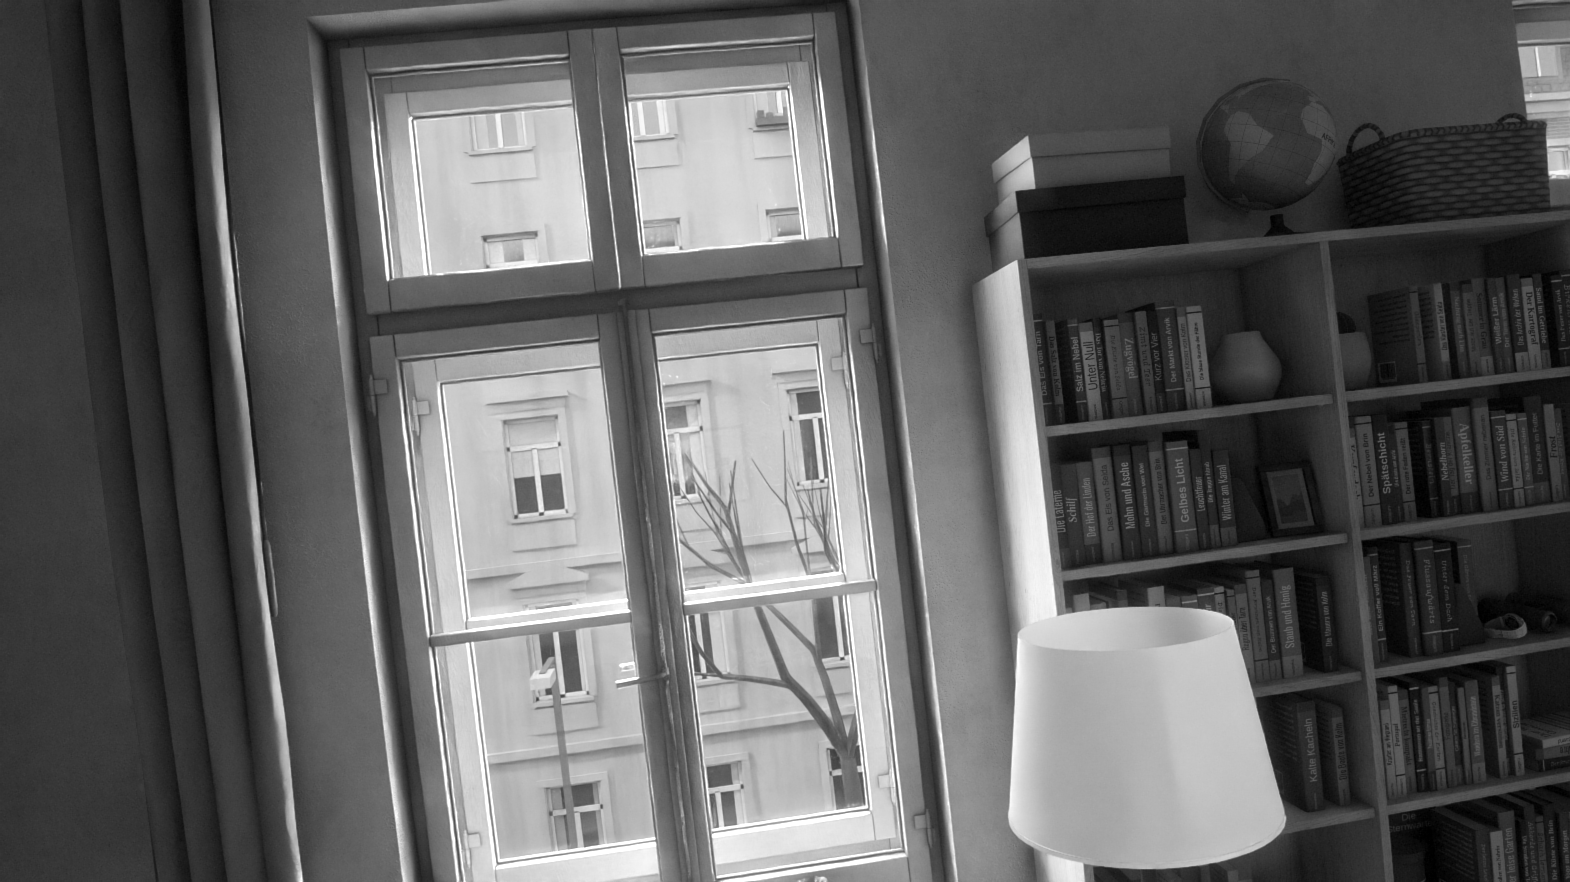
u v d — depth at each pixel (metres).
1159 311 1.925
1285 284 2.037
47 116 1.975
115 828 1.976
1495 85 2.298
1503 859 1.984
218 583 1.829
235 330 1.842
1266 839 1.343
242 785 1.823
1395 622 2.009
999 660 2.163
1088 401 1.911
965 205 2.165
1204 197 2.221
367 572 2.046
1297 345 2.021
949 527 2.155
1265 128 1.944
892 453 2.260
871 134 2.172
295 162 2.024
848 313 2.216
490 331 2.137
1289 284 2.024
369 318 2.147
